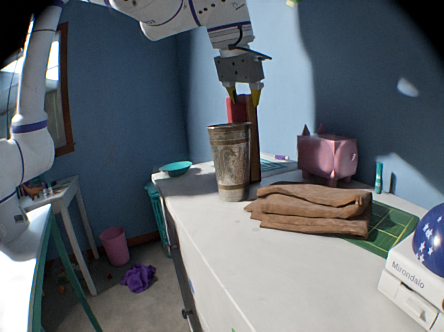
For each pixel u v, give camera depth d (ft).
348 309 0.679
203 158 5.638
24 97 1.586
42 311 4.156
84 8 4.052
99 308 4.497
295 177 2.008
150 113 6.072
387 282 0.669
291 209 1.240
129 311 4.461
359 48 1.365
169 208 1.747
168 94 6.105
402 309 0.594
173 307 4.570
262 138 3.122
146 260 6.211
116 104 5.587
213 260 1.051
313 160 1.730
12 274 1.065
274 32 2.221
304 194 1.328
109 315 4.321
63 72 4.543
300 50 1.985
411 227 1.023
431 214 0.559
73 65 4.635
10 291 0.905
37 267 1.230
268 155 2.894
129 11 0.876
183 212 1.564
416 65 0.960
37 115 1.794
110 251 5.799
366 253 0.932
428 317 0.465
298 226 1.183
